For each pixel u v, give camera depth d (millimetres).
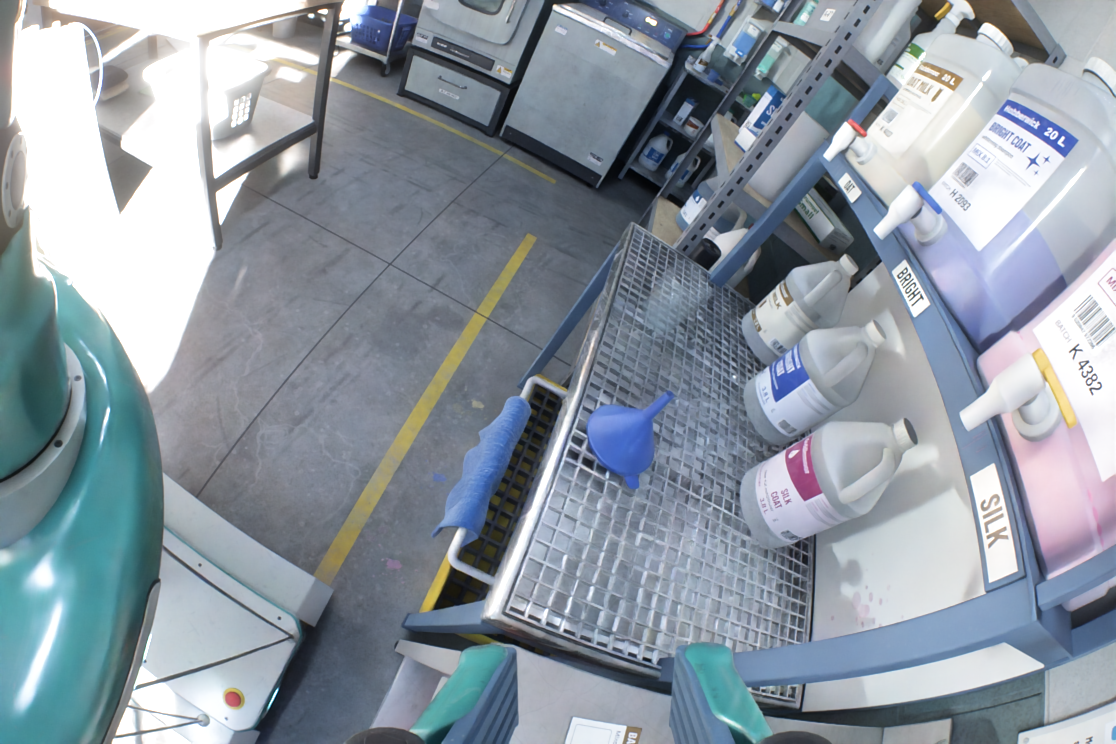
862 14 488
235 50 2321
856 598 488
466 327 1612
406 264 1685
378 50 2530
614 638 455
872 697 351
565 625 457
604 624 498
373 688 874
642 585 505
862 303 803
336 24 1241
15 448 135
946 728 228
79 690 124
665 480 610
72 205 970
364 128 2149
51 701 107
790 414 677
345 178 1859
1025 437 175
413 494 1208
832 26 733
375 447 1246
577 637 444
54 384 165
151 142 1196
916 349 595
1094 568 75
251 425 1138
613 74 1992
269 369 1251
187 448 1025
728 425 726
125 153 1490
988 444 204
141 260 1260
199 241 1399
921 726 264
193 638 633
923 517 444
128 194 1382
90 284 1127
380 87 2496
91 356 224
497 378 1534
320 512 1084
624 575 546
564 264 2025
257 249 1476
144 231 1325
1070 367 148
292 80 2253
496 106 2375
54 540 155
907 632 199
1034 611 106
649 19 2112
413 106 2461
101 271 1169
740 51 2022
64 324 225
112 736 139
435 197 1986
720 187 907
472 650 92
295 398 1235
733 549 627
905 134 449
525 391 687
